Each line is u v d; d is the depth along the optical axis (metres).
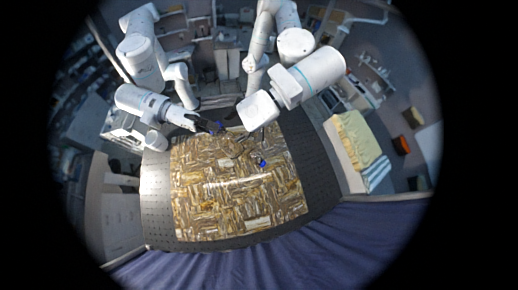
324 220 0.467
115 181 0.585
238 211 0.551
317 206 0.567
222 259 0.340
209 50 1.751
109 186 0.521
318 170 0.704
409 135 0.552
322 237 0.316
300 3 1.714
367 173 0.488
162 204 0.509
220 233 0.471
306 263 0.205
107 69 1.263
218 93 2.084
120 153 1.257
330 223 0.403
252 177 0.664
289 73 0.189
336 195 0.603
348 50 1.288
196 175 0.640
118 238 0.340
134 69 0.162
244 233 0.482
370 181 0.443
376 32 0.584
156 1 0.610
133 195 0.779
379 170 0.485
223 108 0.934
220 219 0.517
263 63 0.634
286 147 0.786
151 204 0.492
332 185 0.642
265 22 0.348
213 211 0.538
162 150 0.663
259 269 0.245
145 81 0.219
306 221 0.518
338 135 0.770
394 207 0.166
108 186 0.510
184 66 0.561
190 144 0.743
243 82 2.326
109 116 0.537
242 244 0.444
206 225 0.488
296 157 0.751
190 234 0.443
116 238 0.321
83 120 0.755
